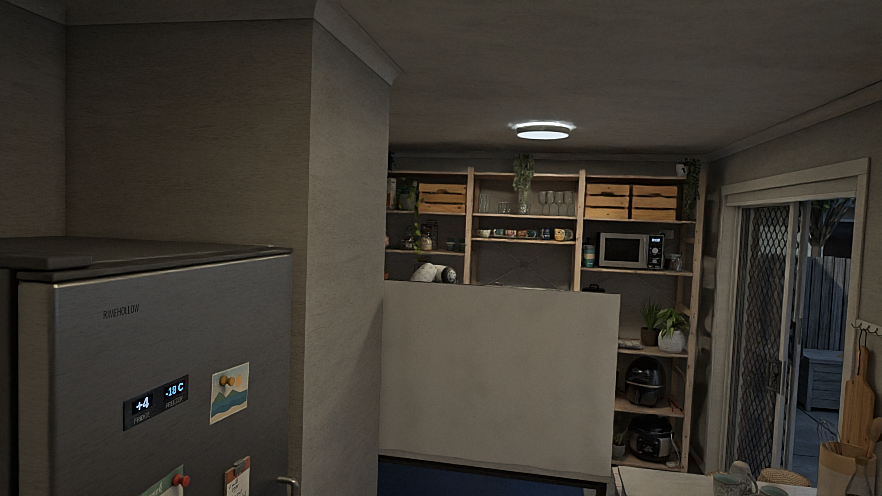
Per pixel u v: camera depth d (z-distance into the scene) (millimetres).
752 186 3537
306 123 1541
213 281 1157
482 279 4939
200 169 1608
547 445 2287
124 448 929
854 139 2401
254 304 1326
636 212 4201
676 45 1811
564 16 1592
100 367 870
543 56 1987
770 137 3299
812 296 6337
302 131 1544
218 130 1591
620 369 4754
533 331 2282
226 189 1595
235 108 1578
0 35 1474
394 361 2405
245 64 1567
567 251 4791
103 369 876
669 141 3880
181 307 1058
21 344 793
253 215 1583
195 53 1593
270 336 1412
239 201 1589
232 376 1244
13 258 793
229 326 1224
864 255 2284
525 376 2299
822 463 1959
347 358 1927
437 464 2414
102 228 1677
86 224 1687
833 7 1456
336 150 1737
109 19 1632
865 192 2281
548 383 2275
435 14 1614
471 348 2331
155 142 1630
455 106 2939
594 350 2236
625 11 1537
